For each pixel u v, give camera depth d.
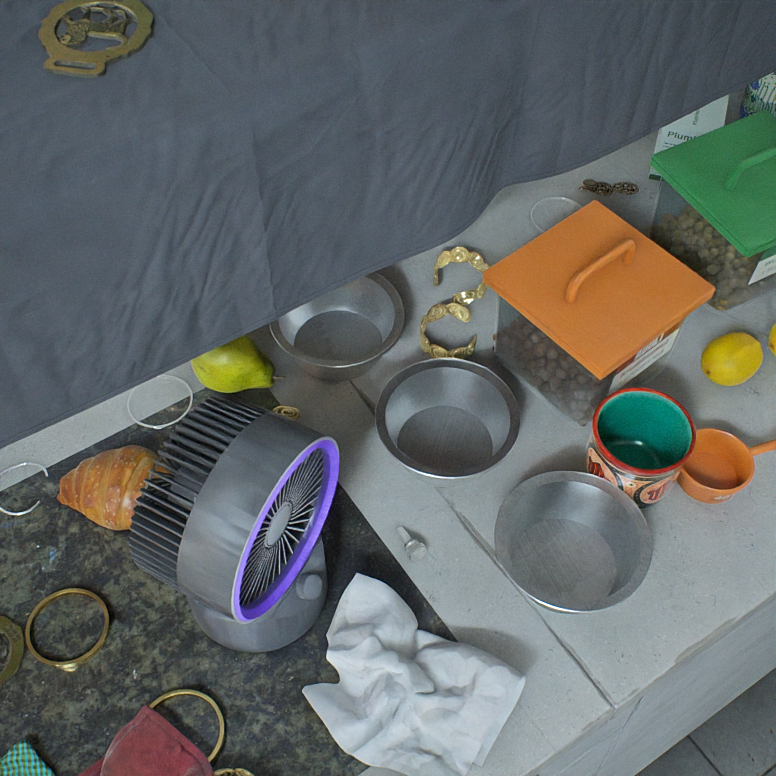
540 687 0.898
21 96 0.649
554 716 0.883
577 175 1.280
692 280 1.004
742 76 0.958
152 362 0.754
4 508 0.996
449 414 1.064
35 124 0.634
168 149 0.628
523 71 0.780
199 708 0.883
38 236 0.612
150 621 0.929
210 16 0.701
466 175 0.804
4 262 0.611
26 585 0.949
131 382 0.756
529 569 0.962
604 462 0.944
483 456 1.034
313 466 0.832
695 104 0.944
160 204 0.651
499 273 1.008
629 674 0.905
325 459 0.845
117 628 0.925
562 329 0.967
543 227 1.227
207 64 0.670
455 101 0.739
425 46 0.692
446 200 0.809
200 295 0.733
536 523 0.990
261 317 0.790
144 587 0.949
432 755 0.854
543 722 0.880
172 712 0.881
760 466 1.033
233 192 0.680
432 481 1.001
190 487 0.805
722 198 1.072
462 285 1.171
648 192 1.264
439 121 0.744
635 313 0.979
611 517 0.962
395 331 1.062
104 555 0.967
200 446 0.759
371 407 1.073
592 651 0.917
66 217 0.615
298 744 0.866
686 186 1.083
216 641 0.908
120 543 0.975
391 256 0.826
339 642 0.870
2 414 0.703
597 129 0.874
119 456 0.971
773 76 1.231
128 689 0.892
